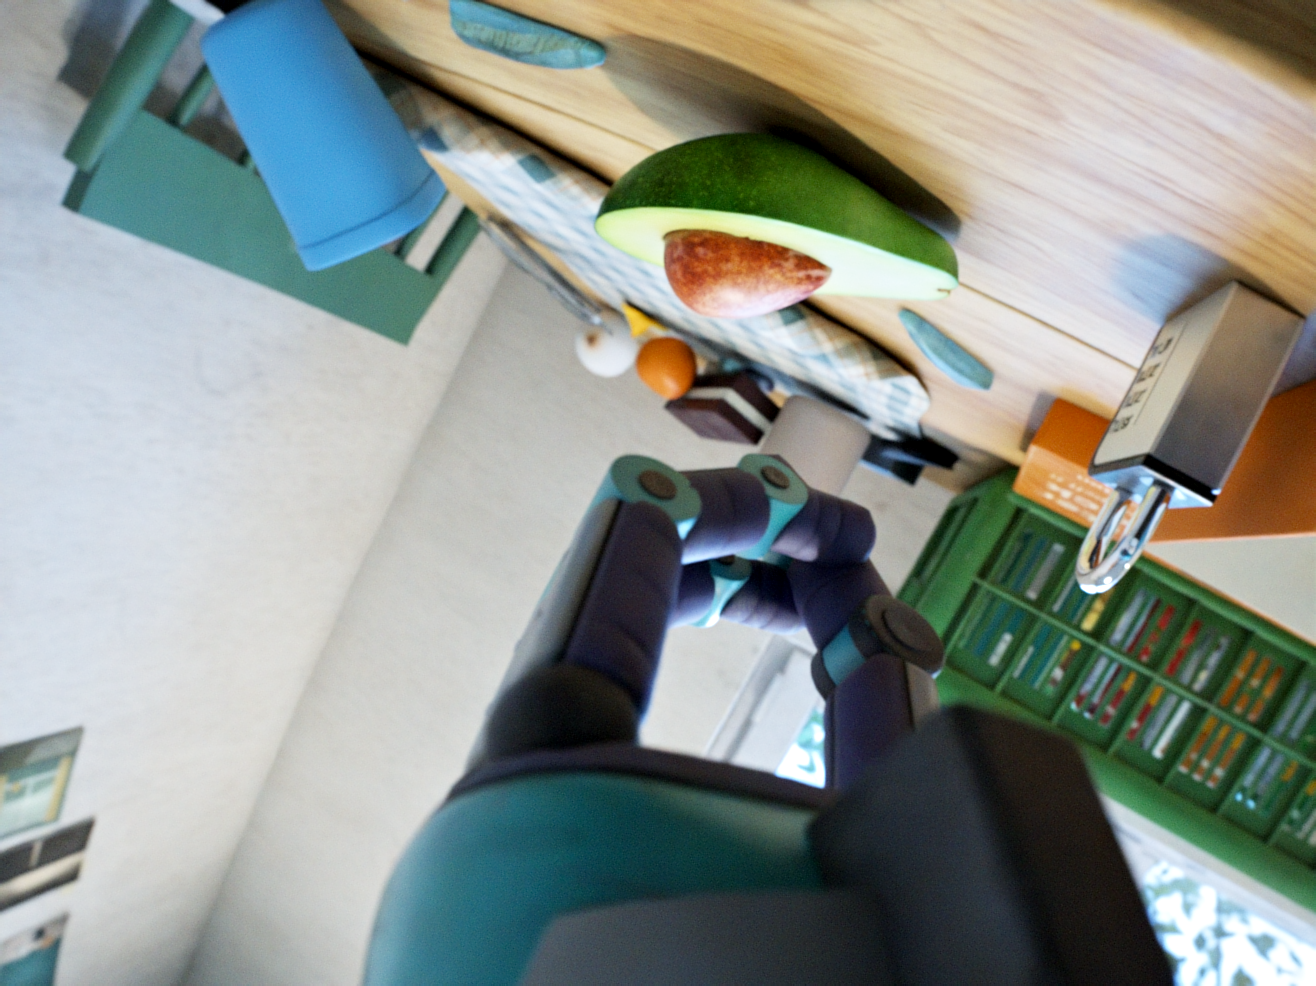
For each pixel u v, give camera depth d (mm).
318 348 772
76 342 527
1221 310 160
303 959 1090
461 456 1020
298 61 260
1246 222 139
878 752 103
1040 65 130
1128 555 171
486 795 64
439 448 1027
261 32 250
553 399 989
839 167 209
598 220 219
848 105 181
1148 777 476
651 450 958
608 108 261
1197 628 523
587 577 88
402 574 1042
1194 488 162
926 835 50
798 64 174
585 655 78
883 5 137
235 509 778
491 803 63
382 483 1004
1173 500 176
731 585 135
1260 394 159
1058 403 318
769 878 58
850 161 210
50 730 675
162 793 885
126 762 799
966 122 162
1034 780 50
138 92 399
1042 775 51
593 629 80
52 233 469
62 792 720
